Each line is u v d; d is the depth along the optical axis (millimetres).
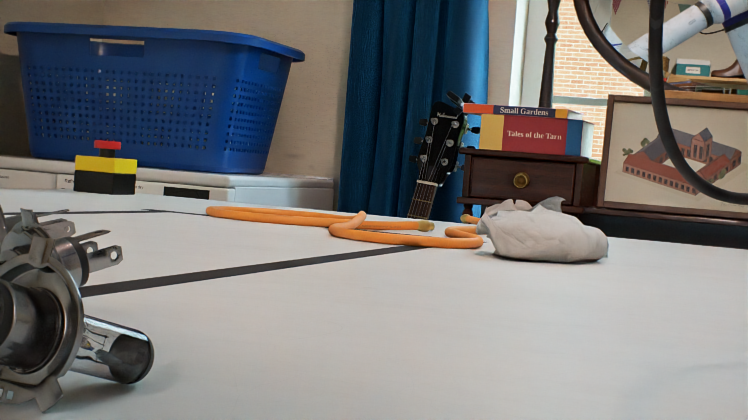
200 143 2425
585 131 2373
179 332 512
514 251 1097
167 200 1809
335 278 805
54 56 2485
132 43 3032
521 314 680
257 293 681
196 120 2418
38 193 1702
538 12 2850
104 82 2462
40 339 343
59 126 2507
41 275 358
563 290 849
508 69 2751
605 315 709
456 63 2647
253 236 1158
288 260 915
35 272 360
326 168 2883
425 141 2555
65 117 2499
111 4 3048
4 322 331
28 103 2527
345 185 2713
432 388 428
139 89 2442
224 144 2442
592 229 1168
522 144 2364
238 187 2336
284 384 413
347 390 412
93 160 1862
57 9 2859
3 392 347
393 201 2777
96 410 349
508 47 2751
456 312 665
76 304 343
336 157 2875
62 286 354
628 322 682
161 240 1015
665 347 587
